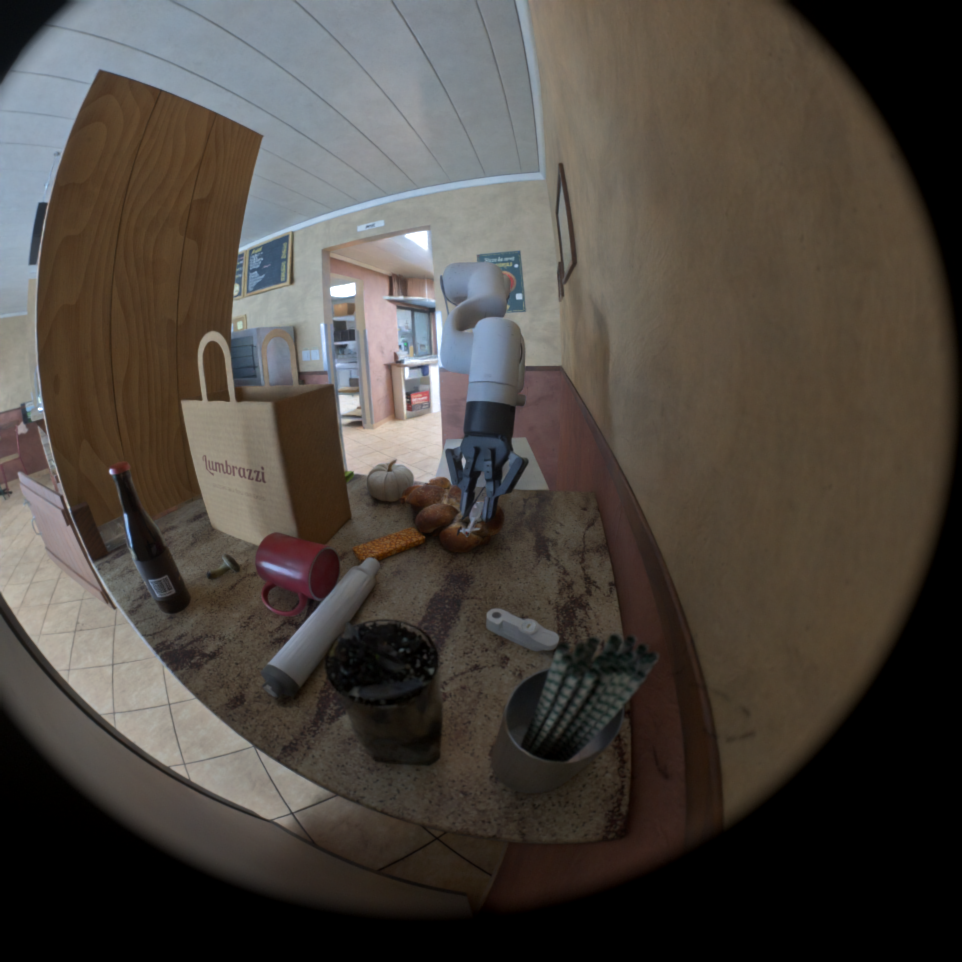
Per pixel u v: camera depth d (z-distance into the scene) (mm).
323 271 2501
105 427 402
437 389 5486
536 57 698
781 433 93
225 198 550
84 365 346
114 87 184
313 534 478
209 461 482
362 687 128
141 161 328
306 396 482
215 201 529
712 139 105
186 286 533
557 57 428
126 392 444
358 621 335
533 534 508
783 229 74
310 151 1385
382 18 550
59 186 196
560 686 103
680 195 177
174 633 251
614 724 106
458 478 478
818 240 52
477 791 113
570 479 1182
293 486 440
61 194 207
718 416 163
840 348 51
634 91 182
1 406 1576
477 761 145
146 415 495
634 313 369
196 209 493
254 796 303
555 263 1882
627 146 260
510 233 1942
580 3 172
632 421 392
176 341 544
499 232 1965
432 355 6548
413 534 518
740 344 134
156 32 275
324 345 2587
